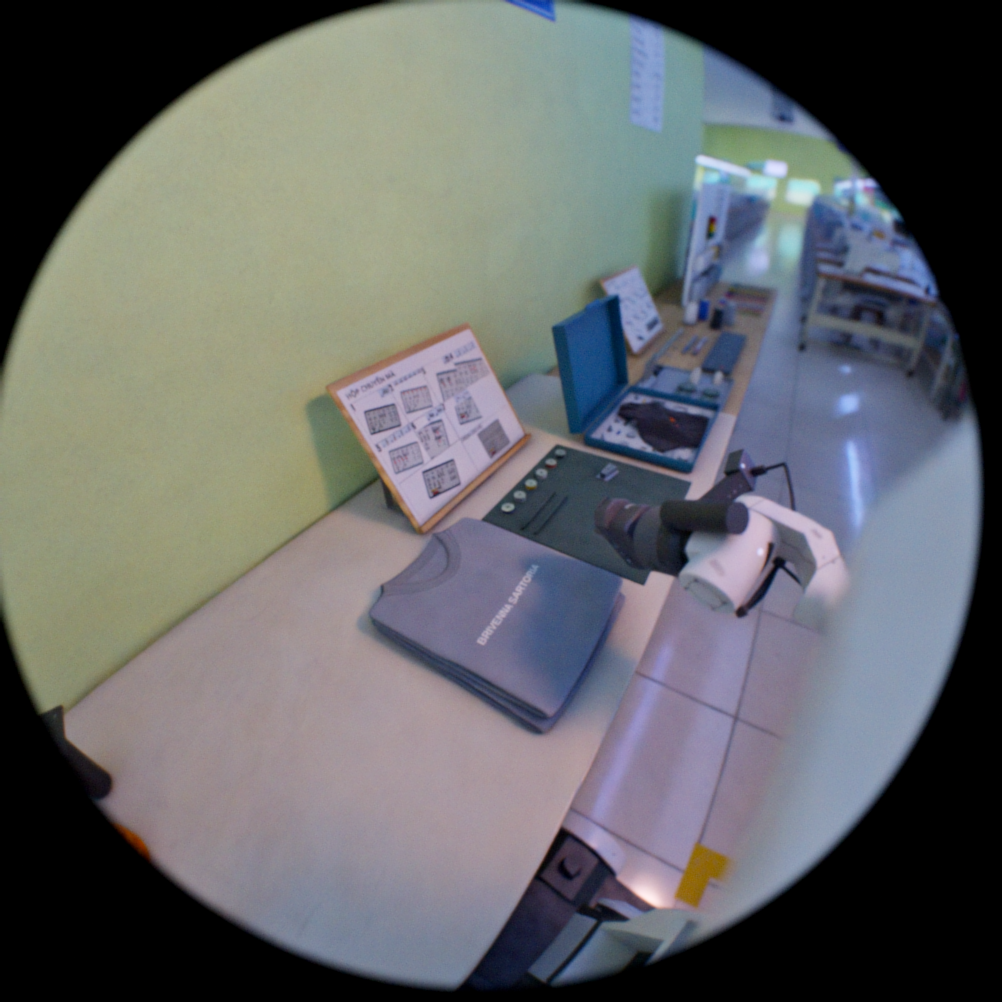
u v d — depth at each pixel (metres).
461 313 1.131
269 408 0.762
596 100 1.348
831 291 3.517
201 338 0.624
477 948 0.362
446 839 0.451
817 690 0.089
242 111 0.542
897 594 0.075
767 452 2.479
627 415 1.171
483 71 0.895
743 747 1.205
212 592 0.770
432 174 0.892
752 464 0.544
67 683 0.572
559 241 1.442
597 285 1.830
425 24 0.717
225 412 0.695
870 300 3.728
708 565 0.421
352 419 0.795
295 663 0.643
